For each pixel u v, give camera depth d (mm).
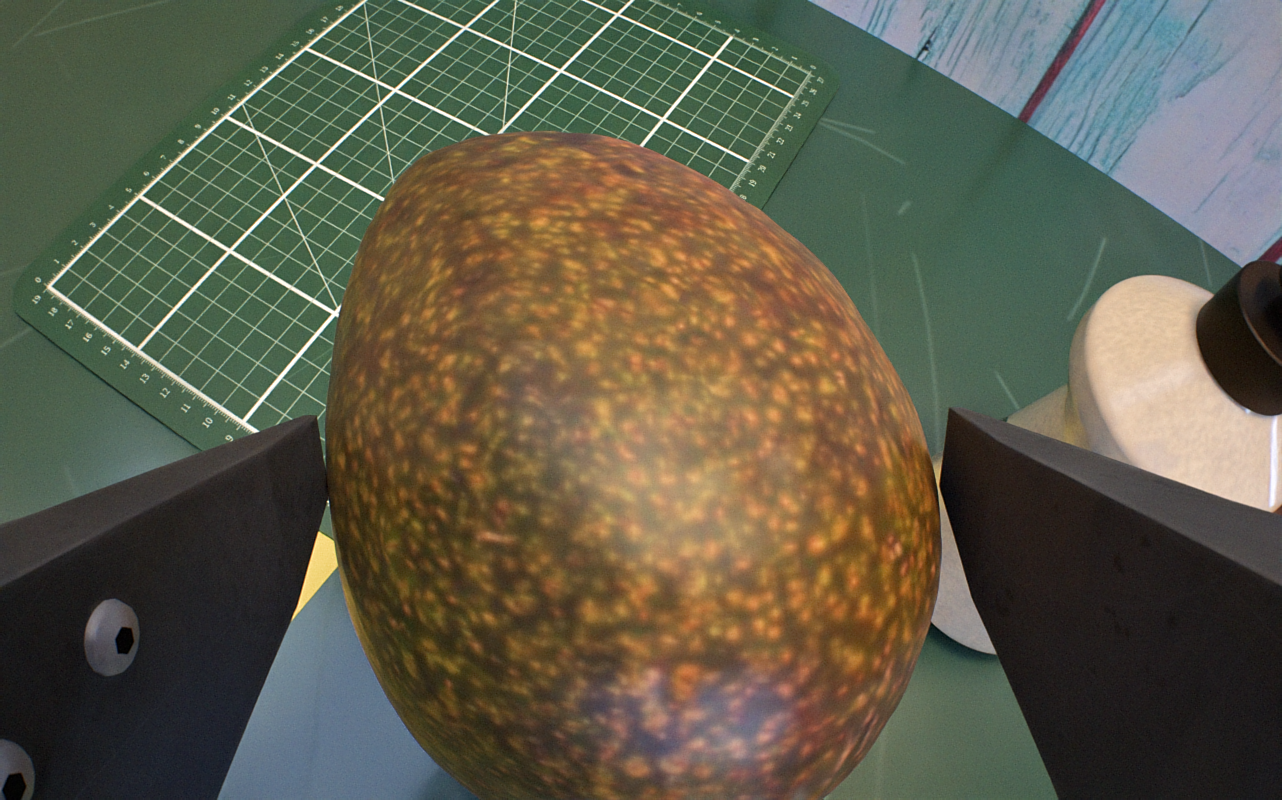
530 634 75
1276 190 361
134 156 324
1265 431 174
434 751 90
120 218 305
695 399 80
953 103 415
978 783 259
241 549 80
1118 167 405
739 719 76
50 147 320
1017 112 417
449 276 89
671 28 402
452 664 79
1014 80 405
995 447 85
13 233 298
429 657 80
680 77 386
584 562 75
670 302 85
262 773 229
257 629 82
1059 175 404
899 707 269
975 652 281
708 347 83
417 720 86
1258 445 174
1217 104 351
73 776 55
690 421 79
